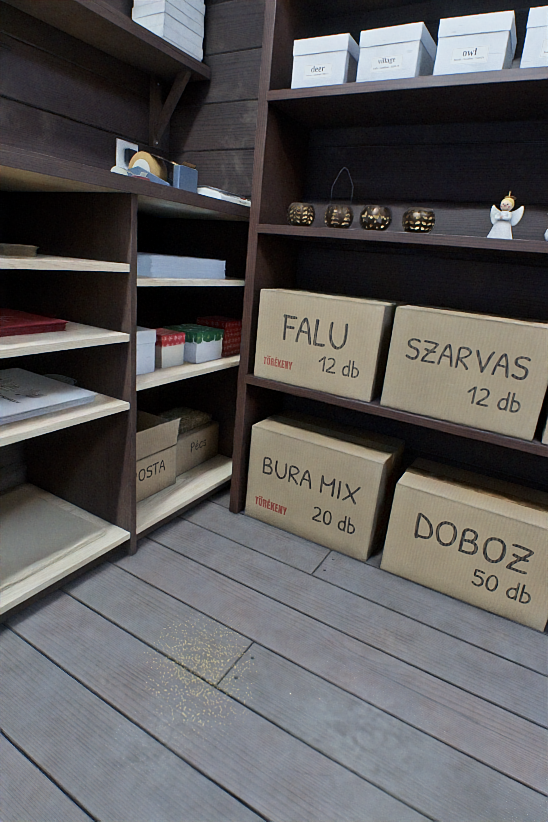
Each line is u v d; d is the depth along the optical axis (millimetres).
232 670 905
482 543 1102
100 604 1038
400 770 746
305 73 1062
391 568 1240
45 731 754
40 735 747
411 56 946
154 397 1790
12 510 1214
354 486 1243
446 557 1155
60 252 1094
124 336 1025
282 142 1206
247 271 1247
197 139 1506
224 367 1386
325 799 695
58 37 1164
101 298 1057
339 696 870
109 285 1035
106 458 1174
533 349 945
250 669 911
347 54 1017
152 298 1661
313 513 1329
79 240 1053
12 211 1153
